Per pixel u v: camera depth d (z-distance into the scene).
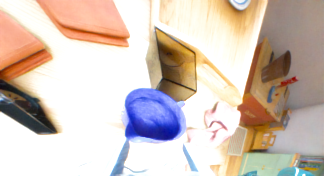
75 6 0.133
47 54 0.142
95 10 0.142
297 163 1.418
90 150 0.205
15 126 0.150
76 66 0.164
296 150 1.668
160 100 0.170
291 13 0.614
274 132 1.880
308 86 1.154
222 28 0.271
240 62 0.342
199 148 0.369
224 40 0.285
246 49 0.339
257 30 0.314
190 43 0.196
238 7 0.263
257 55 0.779
